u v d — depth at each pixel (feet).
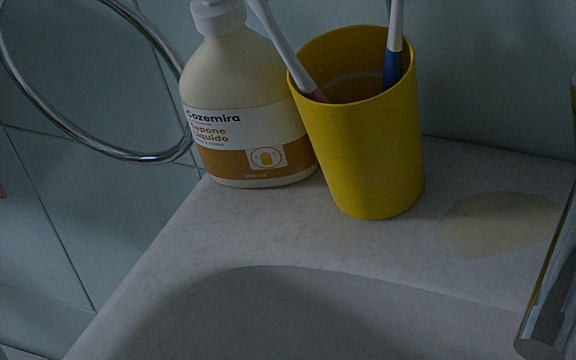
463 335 2.321
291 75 2.312
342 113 2.211
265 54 2.390
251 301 2.489
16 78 2.932
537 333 1.758
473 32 2.344
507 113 2.451
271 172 2.527
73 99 3.171
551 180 2.412
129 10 2.557
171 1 2.708
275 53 2.407
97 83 3.068
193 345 2.481
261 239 2.466
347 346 2.503
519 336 1.774
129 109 3.080
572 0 2.181
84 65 3.041
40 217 3.703
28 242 3.856
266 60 2.386
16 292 4.159
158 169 3.208
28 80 2.954
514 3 2.248
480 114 2.490
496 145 2.530
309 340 2.531
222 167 2.545
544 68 2.322
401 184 2.375
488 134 2.519
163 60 2.870
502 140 2.512
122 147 3.218
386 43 2.360
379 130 2.251
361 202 2.396
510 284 2.242
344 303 2.425
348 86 2.447
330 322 2.477
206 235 2.508
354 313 2.433
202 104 2.431
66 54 3.045
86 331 2.385
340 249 2.398
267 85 2.387
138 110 3.064
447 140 2.561
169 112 3.006
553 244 1.859
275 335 2.540
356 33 2.373
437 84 2.489
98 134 3.230
